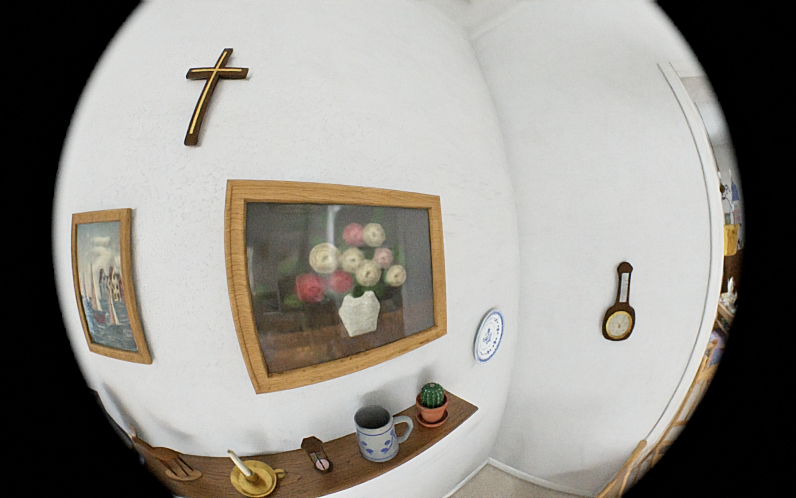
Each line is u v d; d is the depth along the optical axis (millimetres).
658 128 273
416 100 589
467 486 634
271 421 263
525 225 911
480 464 792
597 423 372
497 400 820
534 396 751
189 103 215
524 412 770
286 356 296
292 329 312
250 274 282
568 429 498
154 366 134
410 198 485
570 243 717
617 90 393
